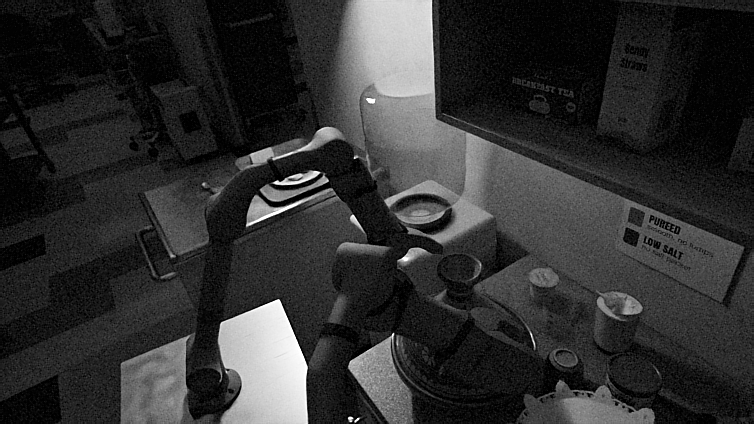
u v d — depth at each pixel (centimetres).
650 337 106.0
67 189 403.9
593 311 113.6
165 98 378.7
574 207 113.9
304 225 161.3
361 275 55.8
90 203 379.2
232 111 399.1
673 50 60.8
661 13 59.1
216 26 389.9
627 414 86.2
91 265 310.1
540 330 110.6
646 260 102.9
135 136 450.9
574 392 97.1
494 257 141.7
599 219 109.2
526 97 83.5
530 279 115.0
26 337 262.7
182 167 414.5
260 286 162.3
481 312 67.1
